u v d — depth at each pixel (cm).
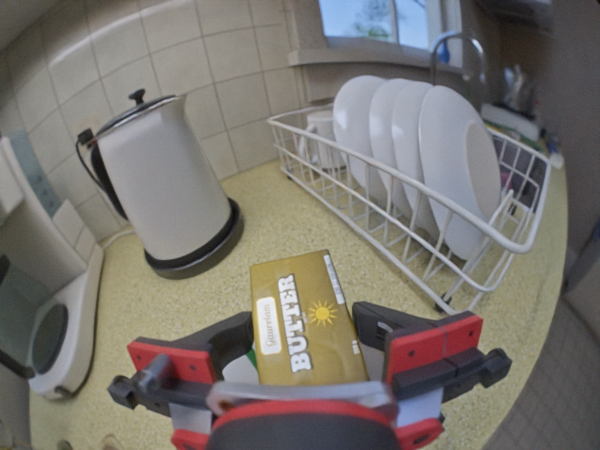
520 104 49.1
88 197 32.3
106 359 17.7
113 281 28.2
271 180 43.5
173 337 20.5
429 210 17.6
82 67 17.9
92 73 20.0
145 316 22.8
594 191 40.3
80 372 14.1
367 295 21.7
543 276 16.1
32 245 16.2
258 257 28.2
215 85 35.0
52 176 24.5
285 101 44.0
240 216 32.2
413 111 16.4
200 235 25.9
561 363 40.5
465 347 6.1
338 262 25.6
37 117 16.2
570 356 38.2
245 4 26.1
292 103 45.0
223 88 36.1
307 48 36.8
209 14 24.8
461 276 13.3
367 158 18.1
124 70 23.7
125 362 17.7
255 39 32.2
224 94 37.0
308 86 43.1
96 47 17.2
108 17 14.6
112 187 26.2
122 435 10.7
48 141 20.6
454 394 5.2
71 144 24.7
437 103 14.6
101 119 26.4
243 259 28.3
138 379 6.0
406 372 6.0
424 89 17.2
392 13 44.0
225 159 45.6
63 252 20.8
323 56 36.9
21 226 13.9
